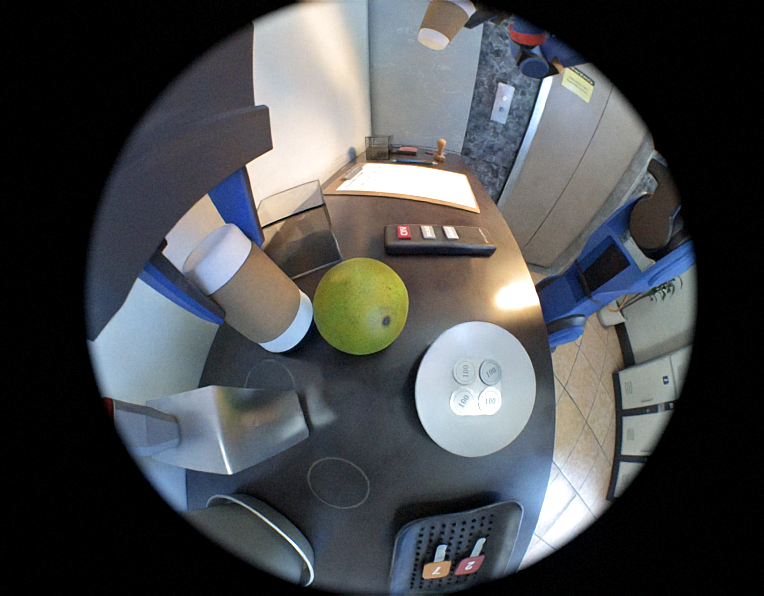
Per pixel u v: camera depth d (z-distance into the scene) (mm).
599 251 187
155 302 61
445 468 82
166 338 71
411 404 112
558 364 784
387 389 118
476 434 86
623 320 647
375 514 59
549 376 113
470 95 329
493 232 226
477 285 171
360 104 356
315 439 93
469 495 65
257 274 77
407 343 139
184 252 89
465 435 87
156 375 51
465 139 562
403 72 294
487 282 173
